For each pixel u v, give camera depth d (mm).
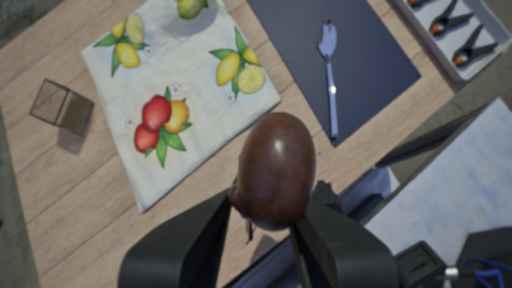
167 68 559
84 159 537
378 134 493
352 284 65
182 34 561
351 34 542
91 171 529
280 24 562
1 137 1416
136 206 504
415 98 502
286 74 538
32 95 586
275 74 540
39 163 545
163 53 563
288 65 538
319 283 100
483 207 434
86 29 614
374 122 499
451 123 592
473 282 403
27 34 630
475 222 430
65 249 497
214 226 102
